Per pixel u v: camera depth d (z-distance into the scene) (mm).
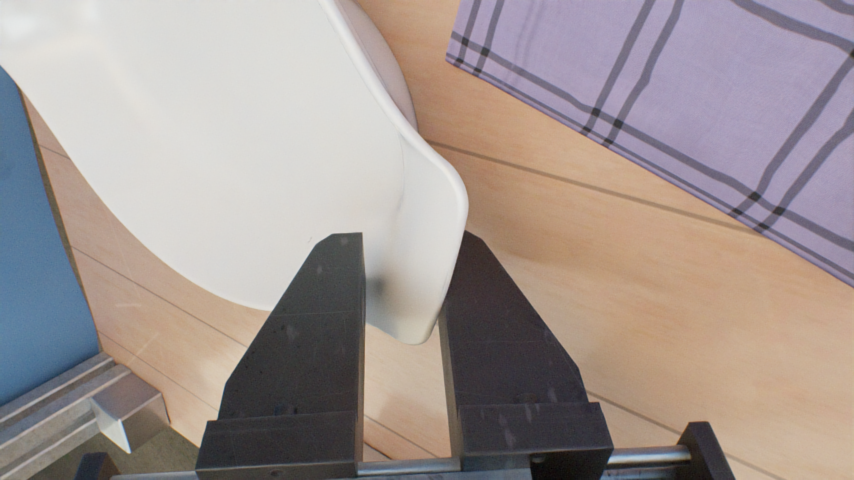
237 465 129
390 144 218
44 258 447
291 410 141
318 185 250
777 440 186
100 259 426
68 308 466
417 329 187
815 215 152
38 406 449
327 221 252
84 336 483
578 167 187
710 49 151
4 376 440
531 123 190
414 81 209
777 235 160
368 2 207
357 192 238
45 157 409
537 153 193
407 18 200
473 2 182
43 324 453
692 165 165
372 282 208
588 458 138
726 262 172
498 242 217
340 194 245
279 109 245
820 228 153
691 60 154
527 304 176
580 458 137
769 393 181
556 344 165
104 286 442
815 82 141
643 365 203
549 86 179
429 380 271
